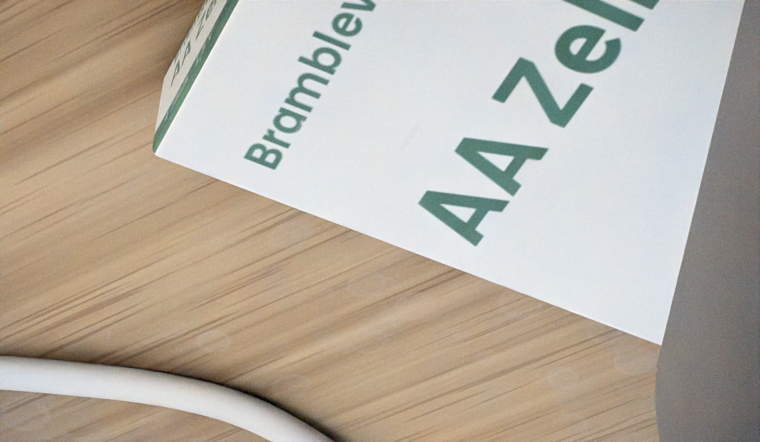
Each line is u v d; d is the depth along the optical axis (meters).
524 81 0.218
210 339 0.274
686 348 0.149
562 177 0.229
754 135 0.130
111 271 0.265
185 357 0.277
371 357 0.276
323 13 0.212
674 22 0.212
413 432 0.288
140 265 0.264
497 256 0.238
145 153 0.249
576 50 0.215
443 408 0.284
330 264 0.263
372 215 0.234
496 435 0.288
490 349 0.275
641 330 0.247
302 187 0.230
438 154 0.226
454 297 0.267
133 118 0.245
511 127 0.223
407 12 0.212
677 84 0.218
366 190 0.231
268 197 0.232
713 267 0.141
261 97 0.221
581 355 0.276
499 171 0.228
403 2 0.211
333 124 0.223
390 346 0.275
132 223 0.258
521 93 0.220
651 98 0.220
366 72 0.218
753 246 0.130
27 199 0.255
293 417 0.283
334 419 0.286
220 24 0.214
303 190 0.231
